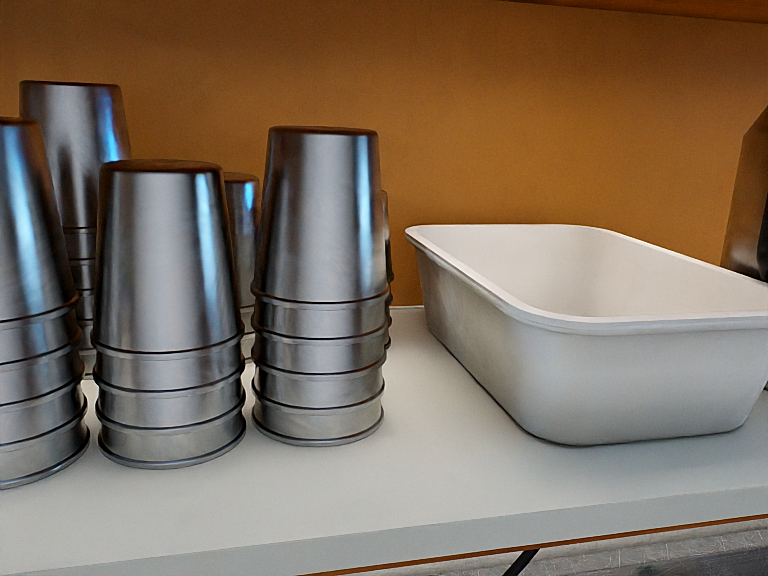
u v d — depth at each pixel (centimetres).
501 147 61.6
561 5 58.9
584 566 73.4
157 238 32.0
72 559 27.6
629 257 55.8
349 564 30.4
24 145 30.5
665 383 37.5
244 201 46.4
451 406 43.2
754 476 36.3
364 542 30.3
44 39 50.4
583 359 35.4
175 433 34.0
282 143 34.5
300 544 29.5
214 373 34.7
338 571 30.6
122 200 31.8
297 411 36.8
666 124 65.1
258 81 54.9
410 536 30.8
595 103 62.7
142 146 54.1
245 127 55.6
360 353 37.1
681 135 65.8
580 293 61.2
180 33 52.5
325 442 37.3
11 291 30.5
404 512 31.8
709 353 37.3
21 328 31.2
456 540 31.5
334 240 34.8
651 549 76.8
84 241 42.6
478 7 57.6
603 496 33.8
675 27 62.6
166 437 34.3
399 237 61.5
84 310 43.7
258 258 36.9
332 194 34.4
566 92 61.7
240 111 55.2
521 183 63.0
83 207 42.1
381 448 37.5
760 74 66.1
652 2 55.2
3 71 50.3
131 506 31.3
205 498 32.2
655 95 64.0
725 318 35.6
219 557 28.7
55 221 32.6
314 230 34.6
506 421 41.4
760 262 42.9
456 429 40.1
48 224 32.0
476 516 31.7
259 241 36.8
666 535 79.4
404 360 50.5
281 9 53.8
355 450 37.2
